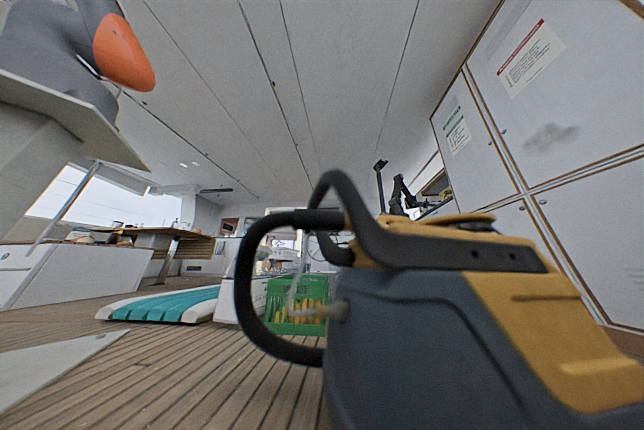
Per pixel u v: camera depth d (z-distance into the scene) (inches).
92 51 20.80
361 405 5.71
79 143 20.14
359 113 67.80
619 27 23.17
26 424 11.16
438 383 5.36
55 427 10.73
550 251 28.51
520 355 6.64
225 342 19.86
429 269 7.03
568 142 26.48
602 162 23.57
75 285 44.80
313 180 120.45
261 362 15.88
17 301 38.39
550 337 7.83
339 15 42.74
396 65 52.34
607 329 24.57
